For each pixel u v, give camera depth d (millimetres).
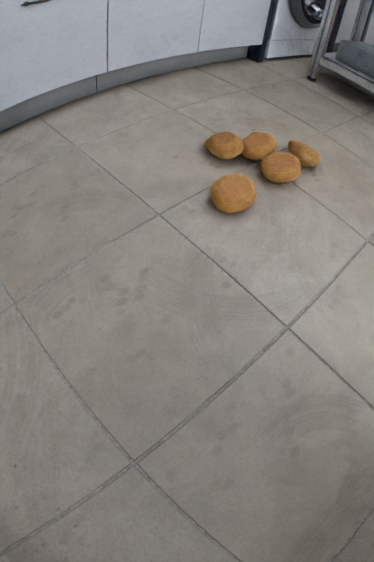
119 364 530
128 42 872
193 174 796
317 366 555
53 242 649
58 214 691
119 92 1028
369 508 415
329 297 636
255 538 393
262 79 1210
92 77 961
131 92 1031
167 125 915
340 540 386
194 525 403
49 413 472
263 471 453
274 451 471
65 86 918
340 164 904
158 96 1023
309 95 1180
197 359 547
